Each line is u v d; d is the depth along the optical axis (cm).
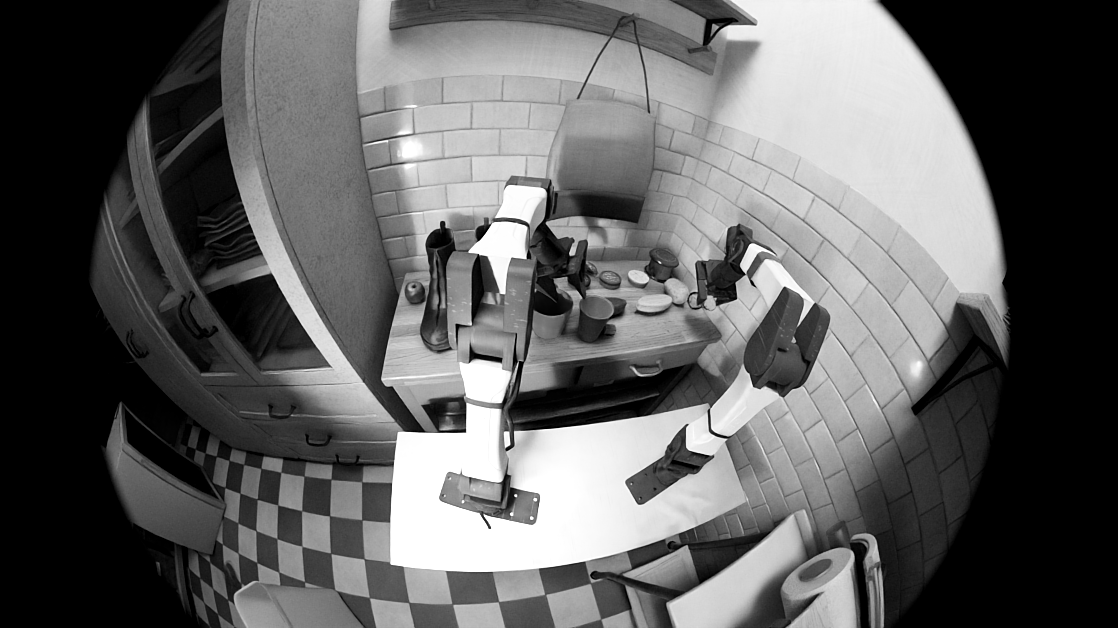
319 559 60.7
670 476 45.9
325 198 37.1
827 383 39.0
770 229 52.6
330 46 19.7
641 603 57.5
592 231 87.9
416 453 50.0
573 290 82.3
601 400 101.5
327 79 24.6
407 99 44.8
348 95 34.6
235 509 52.9
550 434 57.2
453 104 49.5
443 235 68.0
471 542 38.9
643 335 71.7
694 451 40.8
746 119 47.7
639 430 59.2
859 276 29.3
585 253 53.7
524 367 61.5
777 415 53.9
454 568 34.5
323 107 27.5
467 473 35.1
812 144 31.7
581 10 33.6
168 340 20.7
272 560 46.4
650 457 54.4
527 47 41.9
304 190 29.7
